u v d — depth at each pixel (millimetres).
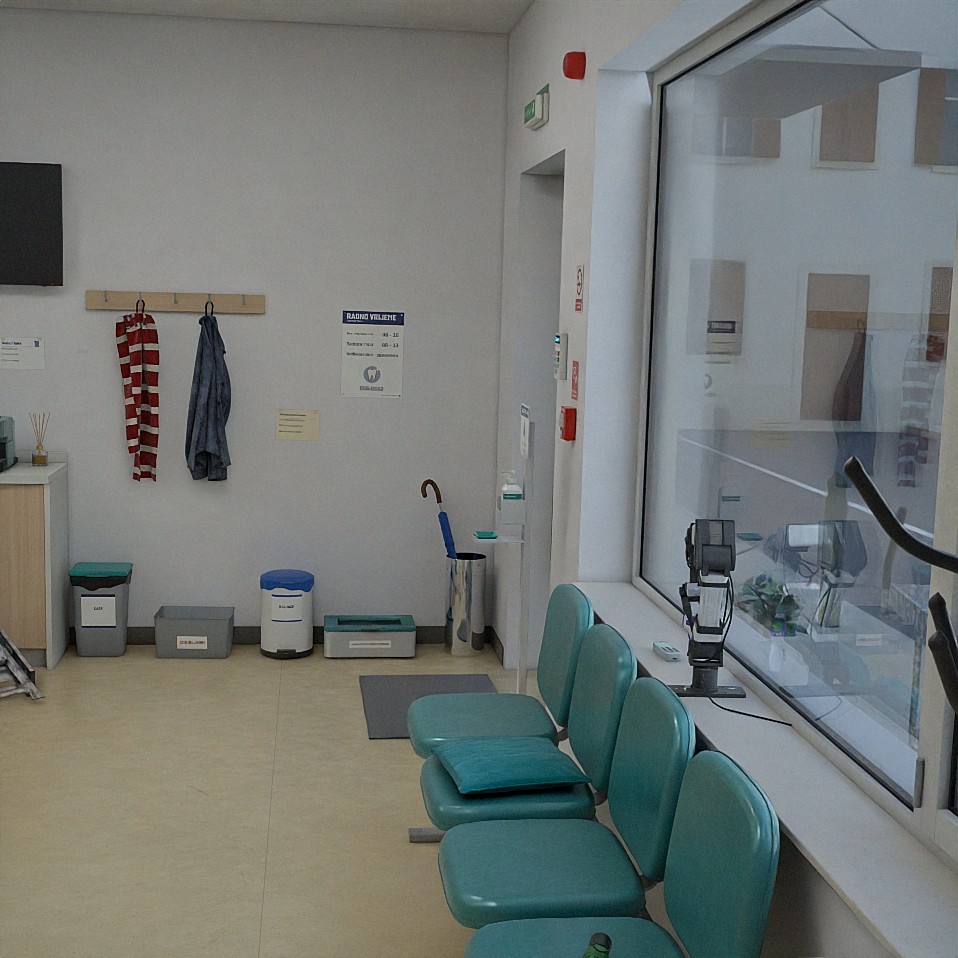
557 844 3285
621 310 4624
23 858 4171
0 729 5375
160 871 4105
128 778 4877
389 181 6565
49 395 6505
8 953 3575
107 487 6597
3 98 6298
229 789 4797
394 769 5047
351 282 6608
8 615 6166
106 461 6580
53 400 6510
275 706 5775
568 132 5004
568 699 4074
